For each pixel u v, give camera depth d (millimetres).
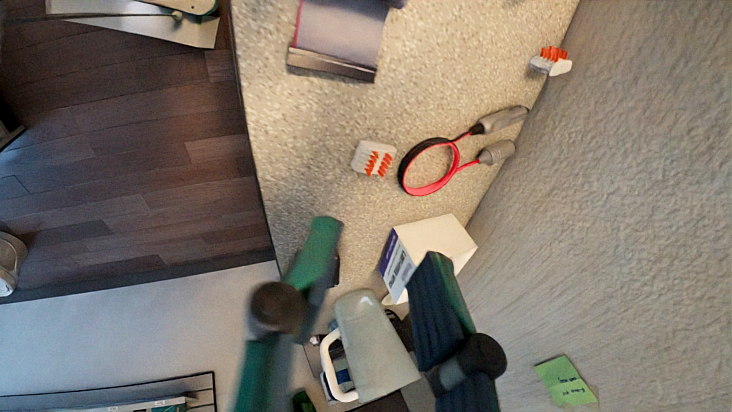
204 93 868
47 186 779
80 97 657
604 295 219
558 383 271
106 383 865
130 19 503
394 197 303
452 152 283
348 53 160
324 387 1016
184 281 1391
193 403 912
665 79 139
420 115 229
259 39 140
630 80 168
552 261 286
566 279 267
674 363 143
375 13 151
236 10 123
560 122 250
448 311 75
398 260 347
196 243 1391
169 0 483
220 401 961
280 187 230
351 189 267
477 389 53
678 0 110
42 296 1054
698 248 131
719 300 113
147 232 1193
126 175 939
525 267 330
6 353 751
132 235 1163
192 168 1064
